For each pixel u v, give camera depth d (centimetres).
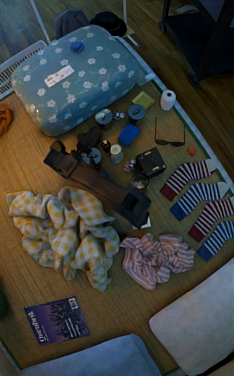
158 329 92.4
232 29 103.2
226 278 93.1
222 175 108.9
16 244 109.0
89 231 102.5
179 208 106.4
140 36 180.0
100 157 104.5
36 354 100.3
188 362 87.8
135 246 99.3
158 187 109.4
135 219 69.2
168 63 174.4
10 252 108.6
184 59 174.4
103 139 114.1
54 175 112.9
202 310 88.0
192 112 167.0
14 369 106.9
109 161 112.4
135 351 91.2
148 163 99.6
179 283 102.5
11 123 118.5
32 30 188.5
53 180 112.5
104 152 113.1
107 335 100.6
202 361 87.5
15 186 113.2
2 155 116.1
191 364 86.5
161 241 105.0
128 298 102.8
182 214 105.8
